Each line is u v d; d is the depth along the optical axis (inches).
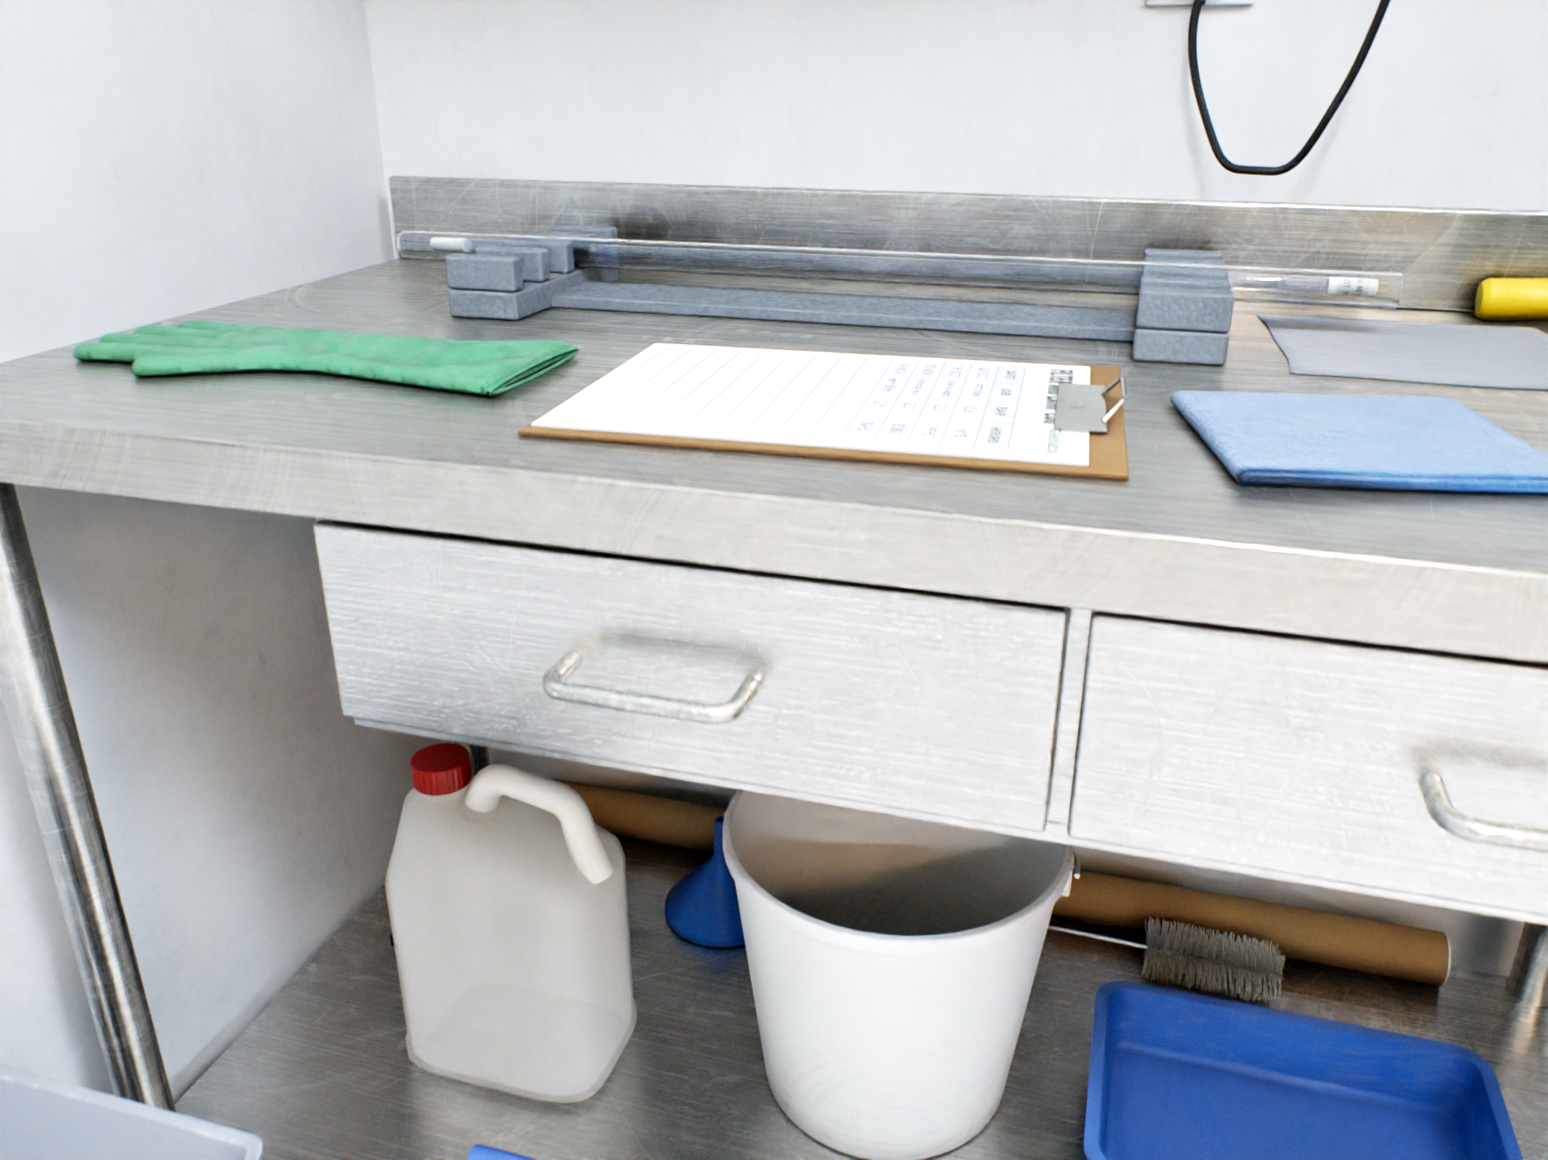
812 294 39.17
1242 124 39.72
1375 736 21.02
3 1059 36.17
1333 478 22.44
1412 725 20.76
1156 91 40.08
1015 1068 42.00
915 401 27.84
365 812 53.01
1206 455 24.65
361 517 25.21
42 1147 29.93
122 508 38.15
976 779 23.62
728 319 37.40
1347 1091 40.81
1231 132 39.90
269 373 30.97
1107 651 21.85
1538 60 36.81
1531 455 23.47
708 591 23.76
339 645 27.02
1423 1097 40.21
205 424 26.67
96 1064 39.71
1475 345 33.85
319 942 50.82
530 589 24.96
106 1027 36.08
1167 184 41.04
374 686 27.17
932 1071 36.37
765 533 22.66
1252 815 22.24
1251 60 38.97
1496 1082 38.41
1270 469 22.59
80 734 37.56
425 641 26.27
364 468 24.73
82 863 33.94
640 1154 38.70
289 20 42.89
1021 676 22.52
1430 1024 43.93
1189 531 20.70
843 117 43.24
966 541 21.58
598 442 25.45
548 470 23.72
